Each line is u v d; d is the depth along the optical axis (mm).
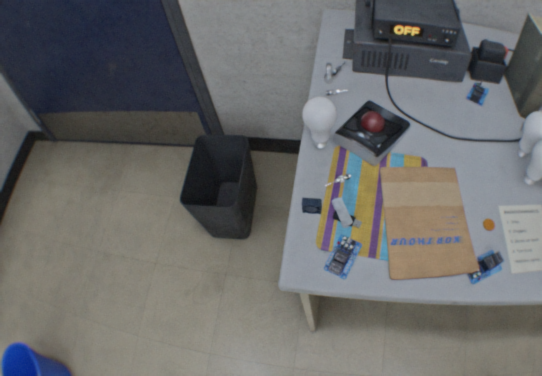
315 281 568
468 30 877
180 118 1464
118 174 1609
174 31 1063
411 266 561
